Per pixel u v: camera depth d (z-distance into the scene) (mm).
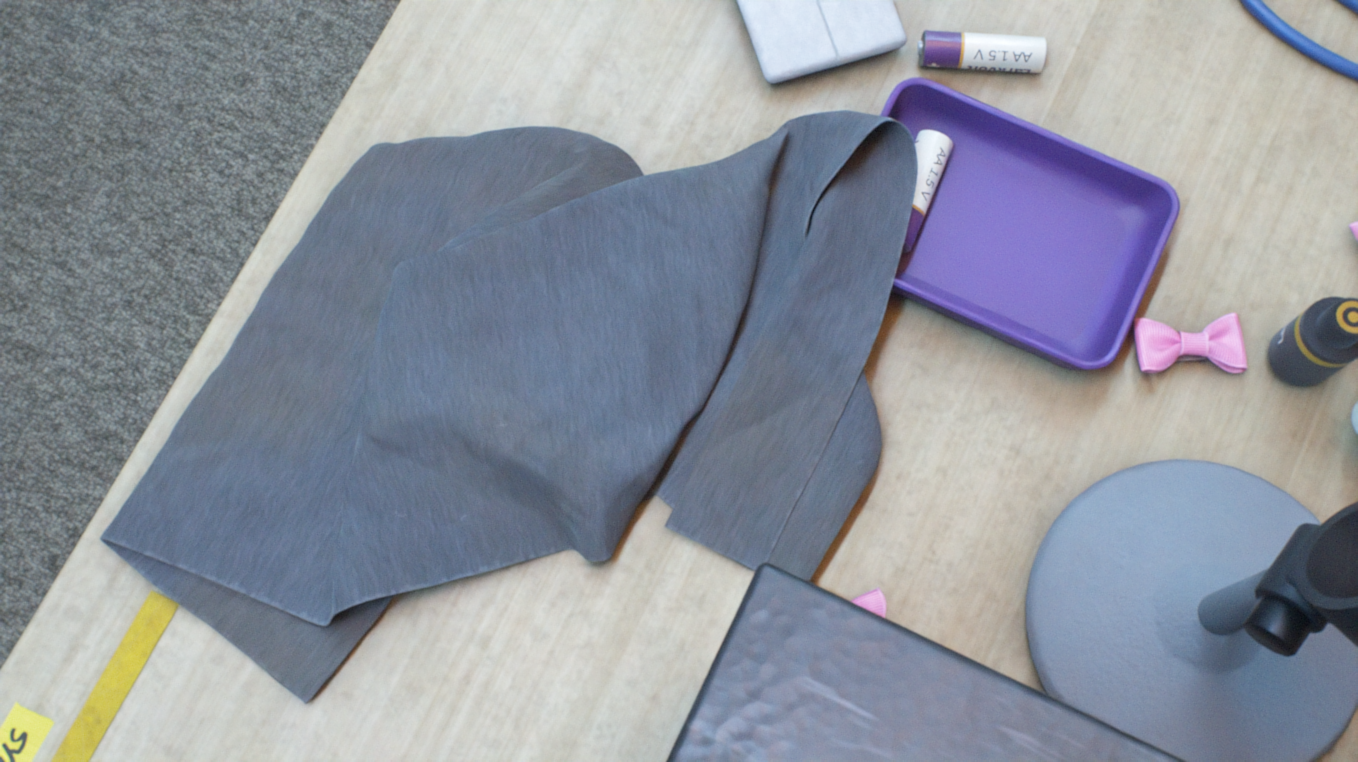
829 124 644
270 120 1534
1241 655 591
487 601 617
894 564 623
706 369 623
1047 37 685
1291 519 617
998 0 689
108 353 1469
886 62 680
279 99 1540
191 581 612
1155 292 655
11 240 1497
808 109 674
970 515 629
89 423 1452
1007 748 351
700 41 682
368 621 608
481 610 616
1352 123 676
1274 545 611
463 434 613
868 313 623
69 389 1460
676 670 611
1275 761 593
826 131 644
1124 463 636
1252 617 502
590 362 621
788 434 623
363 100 671
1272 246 661
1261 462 637
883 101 676
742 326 641
